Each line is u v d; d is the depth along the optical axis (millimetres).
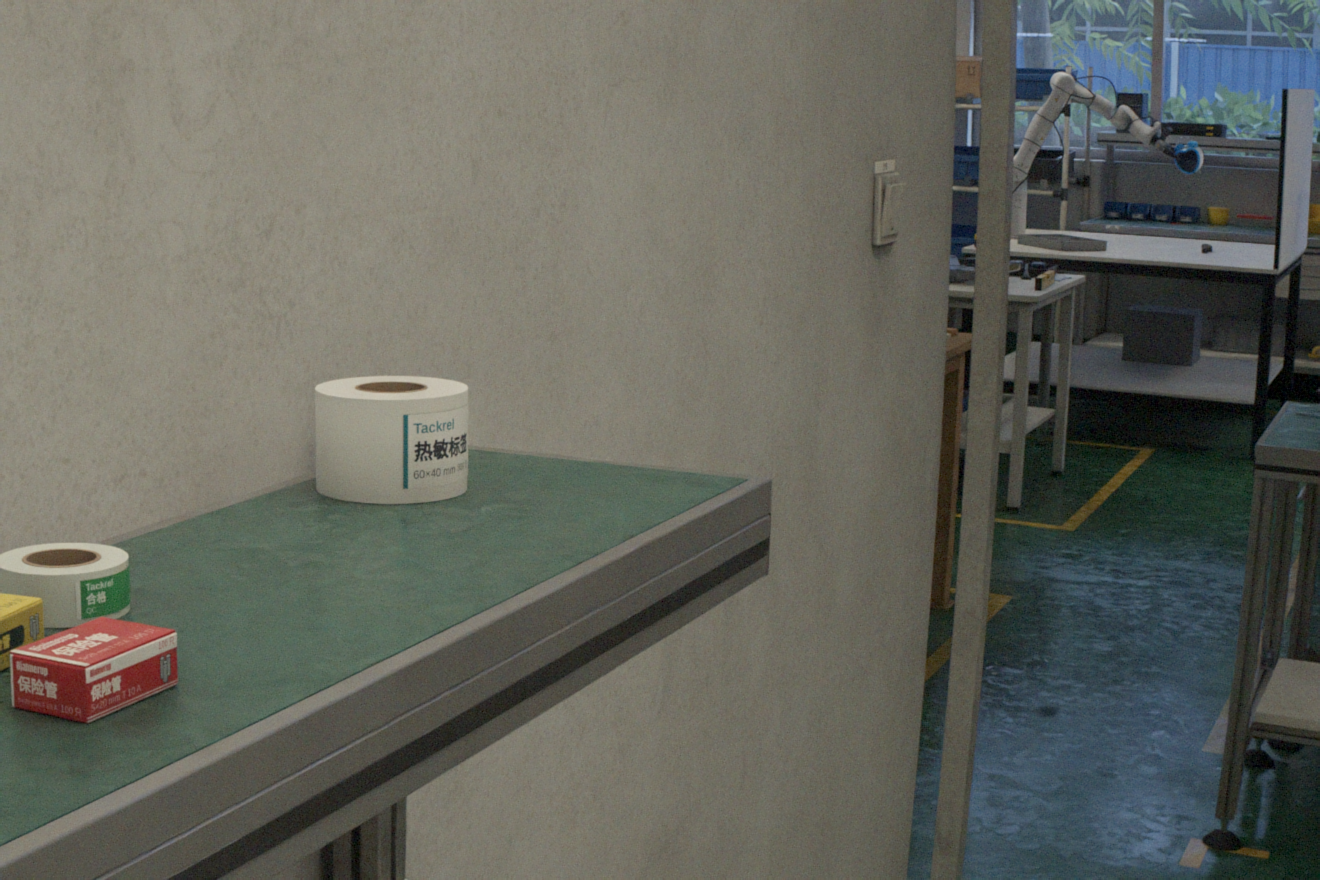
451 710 889
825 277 2192
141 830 709
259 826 772
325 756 807
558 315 1639
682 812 2033
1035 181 8964
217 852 750
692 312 1877
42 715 799
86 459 1162
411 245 1429
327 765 808
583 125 1635
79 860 682
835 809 2497
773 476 2126
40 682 797
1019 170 8066
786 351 2112
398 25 1377
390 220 1401
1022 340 6338
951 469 5253
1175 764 4071
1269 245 7990
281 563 1029
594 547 1040
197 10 1189
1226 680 4612
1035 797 3937
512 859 1708
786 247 2074
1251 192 8823
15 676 805
